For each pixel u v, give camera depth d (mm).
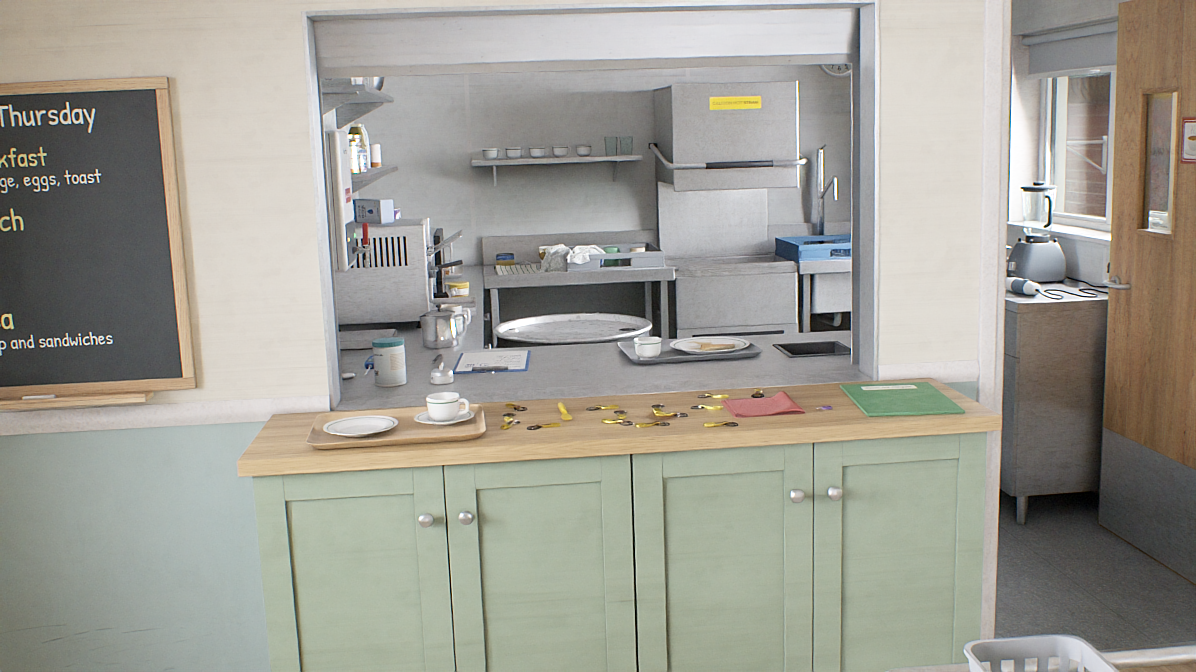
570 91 6323
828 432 2726
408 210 6341
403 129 6264
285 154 2940
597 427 2785
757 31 3171
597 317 4894
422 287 4301
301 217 2971
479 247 6417
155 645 3125
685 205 6401
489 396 3151
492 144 6327
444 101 6261
